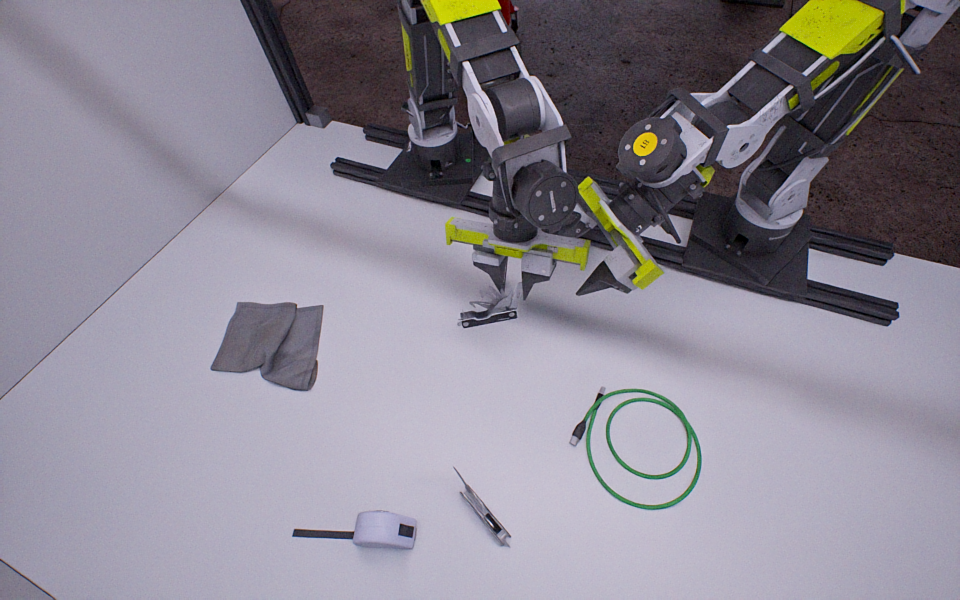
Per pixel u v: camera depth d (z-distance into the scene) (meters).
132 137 0.785
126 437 0.672
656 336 0.723
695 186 0.520
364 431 0.658
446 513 0.590
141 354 0.754
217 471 0.636
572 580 0.540
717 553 0.548
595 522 0.575
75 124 0.706
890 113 2.231
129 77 0.754
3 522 0.612
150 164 0.825
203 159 0.917
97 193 0.761
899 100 2.287
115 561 0.578
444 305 0.778
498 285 0.623
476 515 0.587
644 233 0.849
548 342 0.727
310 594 0.546
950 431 0.616
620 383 0.680
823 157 0.612
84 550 0.587
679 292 0.769
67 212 0.730
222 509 0.607
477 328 0.749
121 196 0.796
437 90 0.750
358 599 0.541
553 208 0.471
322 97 2.581
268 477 0.628
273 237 0.893
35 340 0.741
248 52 0.939
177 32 0.802
